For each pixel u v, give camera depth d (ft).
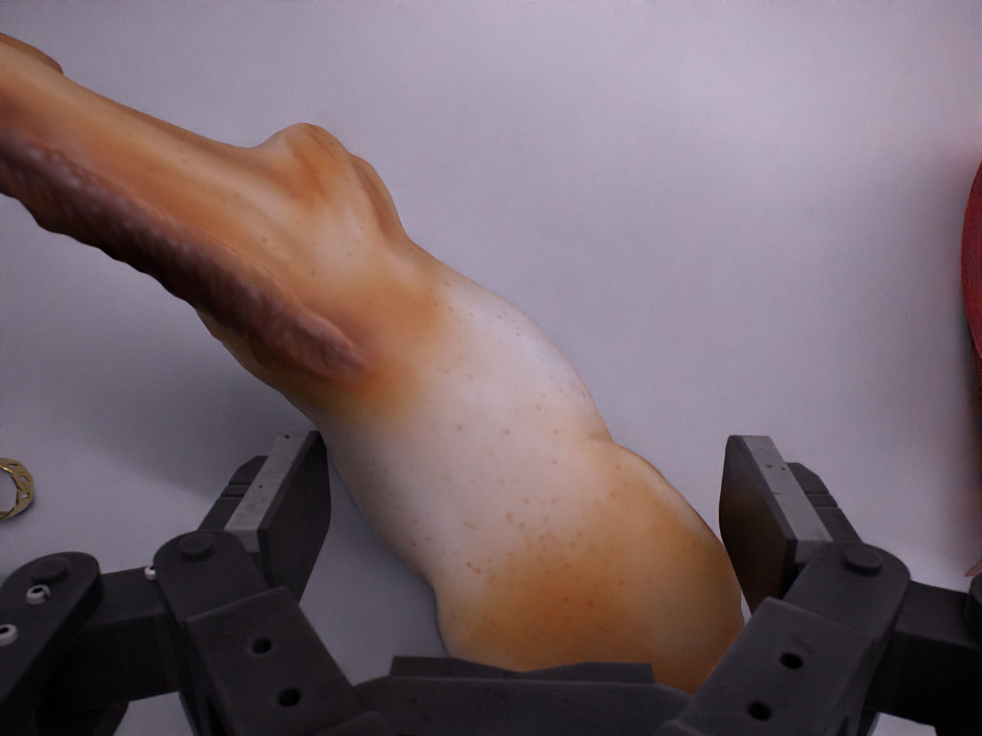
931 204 0.810
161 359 0.861
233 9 0.823
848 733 0.304
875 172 0.810
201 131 0.836
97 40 0.832
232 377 0.859
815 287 0.823
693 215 0.822
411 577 0.871
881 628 0.326
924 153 0.806
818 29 0.799
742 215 0.819
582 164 0.822
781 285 0.824
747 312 0.828
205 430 0.866
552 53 0.813
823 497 0.450
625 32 0.808
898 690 0.359
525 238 0.831
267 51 0.825
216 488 0.871
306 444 0.489
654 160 0.818
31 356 0.867
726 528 0.506
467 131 0.824
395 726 0.288
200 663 0.302
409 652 0.879
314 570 0.875
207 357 0.858
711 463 0.845
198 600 0.349
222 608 0.319
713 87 0.809
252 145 0.835
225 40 0.826
